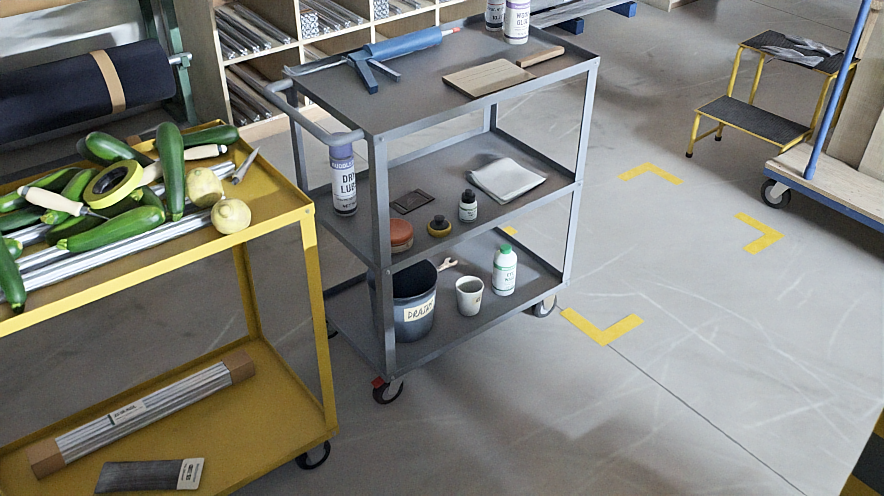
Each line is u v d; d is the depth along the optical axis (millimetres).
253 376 2231
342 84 1999
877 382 2401
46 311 1380
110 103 3132
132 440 2048
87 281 1466
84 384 2381
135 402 2080
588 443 2211
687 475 2127
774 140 3125
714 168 3393
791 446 2206
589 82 2115
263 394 2177
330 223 2171
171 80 3235
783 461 2165
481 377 2411
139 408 2064
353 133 1755
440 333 2374
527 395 2353
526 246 2942
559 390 2370
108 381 2391
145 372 2421
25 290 1396
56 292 1440
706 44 4465
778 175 3012
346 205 2178
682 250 2927
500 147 2508
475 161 2438
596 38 4528
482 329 2374
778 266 2853
